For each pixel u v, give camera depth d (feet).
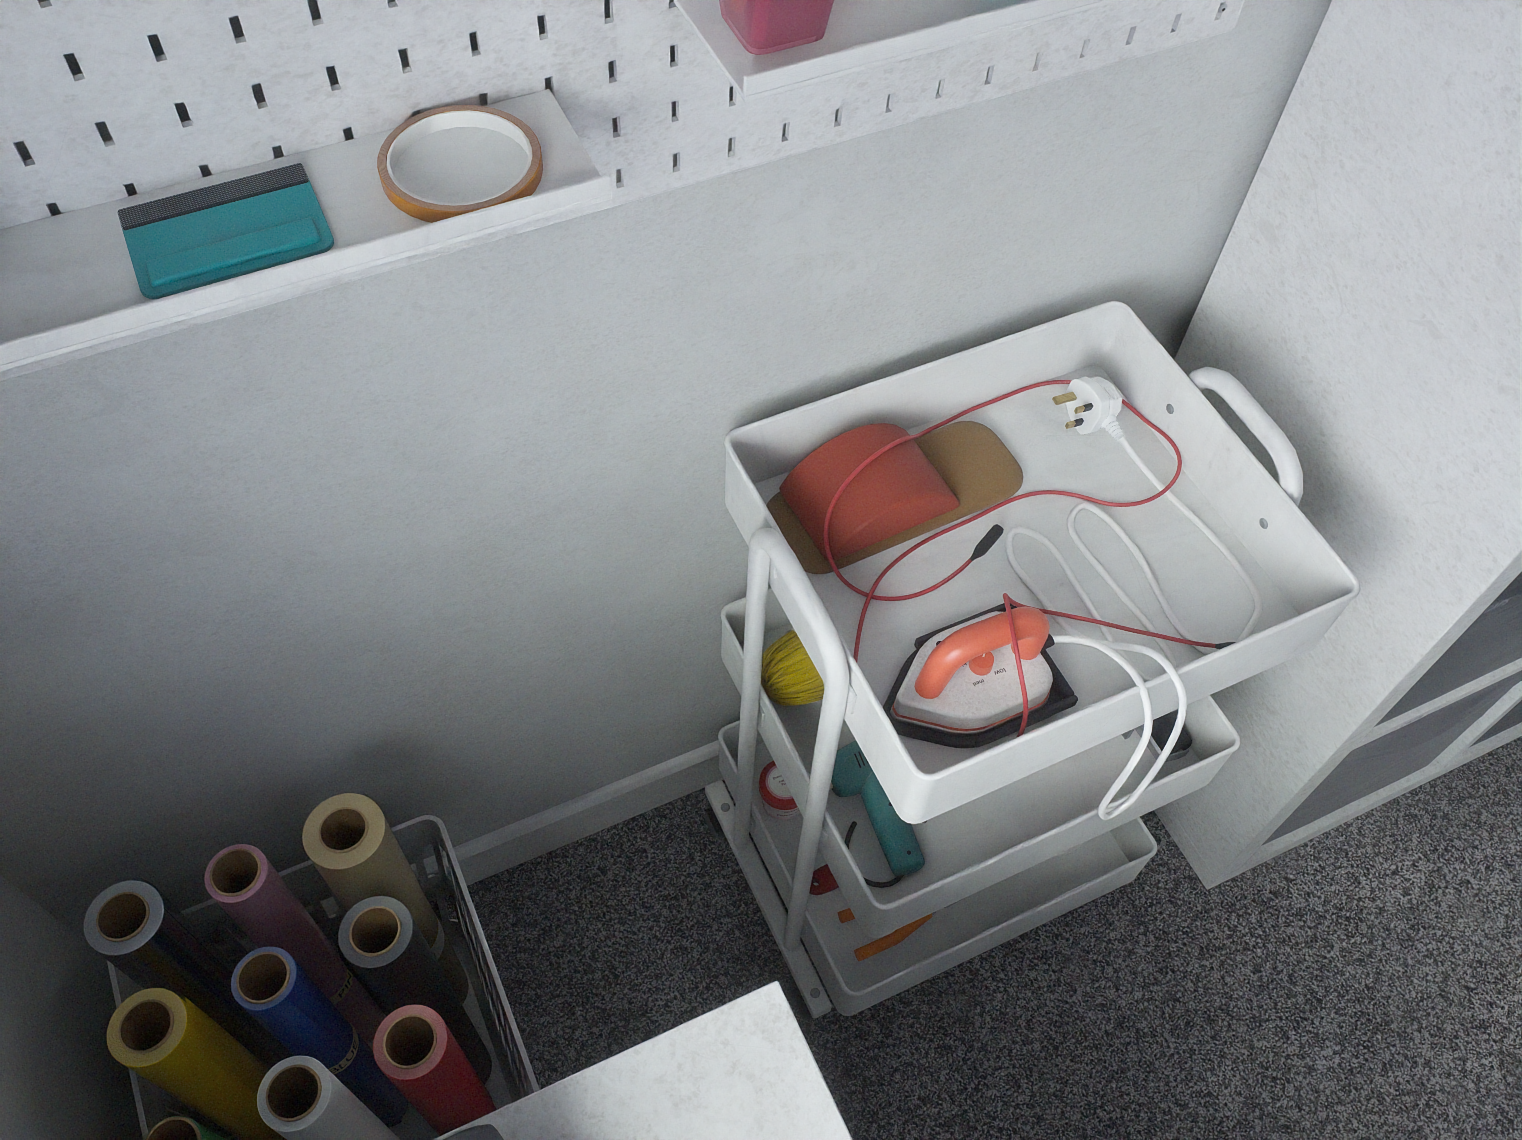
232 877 3.867
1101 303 4.145
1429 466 3.601
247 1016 4.378
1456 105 3.135
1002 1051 5.153
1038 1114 5.028
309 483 3.228
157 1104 4.133
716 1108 2.710
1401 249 3.434
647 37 2.555
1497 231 3.150
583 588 4.138
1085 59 3.137
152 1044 3.692
